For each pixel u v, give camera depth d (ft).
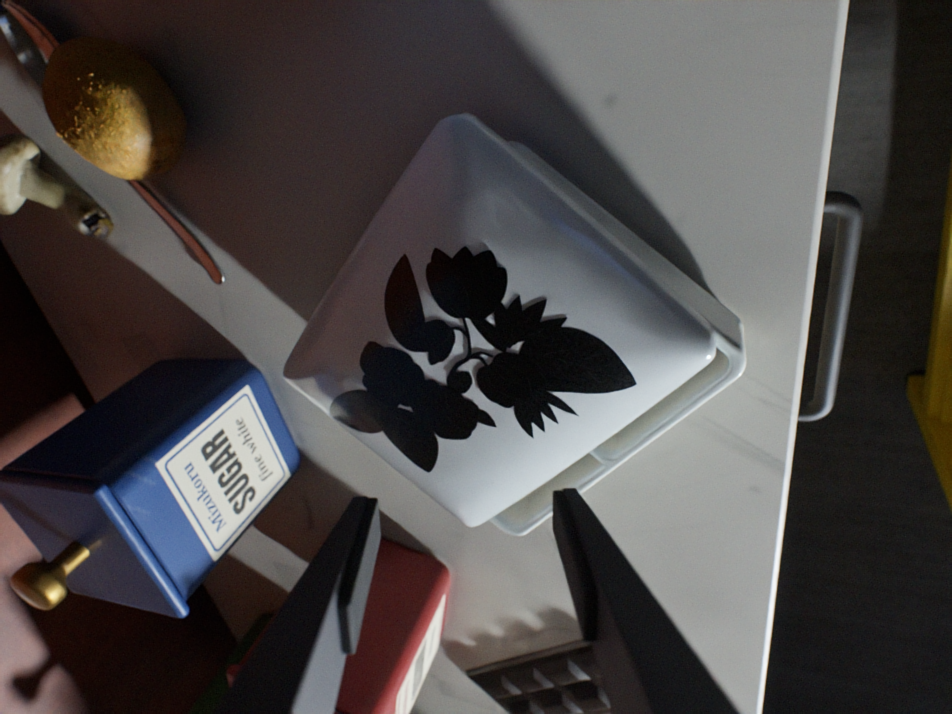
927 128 2.742
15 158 0.897
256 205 0.875
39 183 0.929
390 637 1.027
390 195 0.654
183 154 0.872
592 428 0.702
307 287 0.925
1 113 0.954
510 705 1.355
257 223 0.892
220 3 0.731
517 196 0.591
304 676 0.231
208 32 0.757
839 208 0.883
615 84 0.628
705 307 0.658
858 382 3.473
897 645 4.405
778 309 0.693
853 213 0.880
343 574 0.308
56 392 1.324
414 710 1.573
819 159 0.600
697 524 0.905
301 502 1.242
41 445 0.918
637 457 0.878
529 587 1.129
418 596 1.096
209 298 1.014
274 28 0.724
